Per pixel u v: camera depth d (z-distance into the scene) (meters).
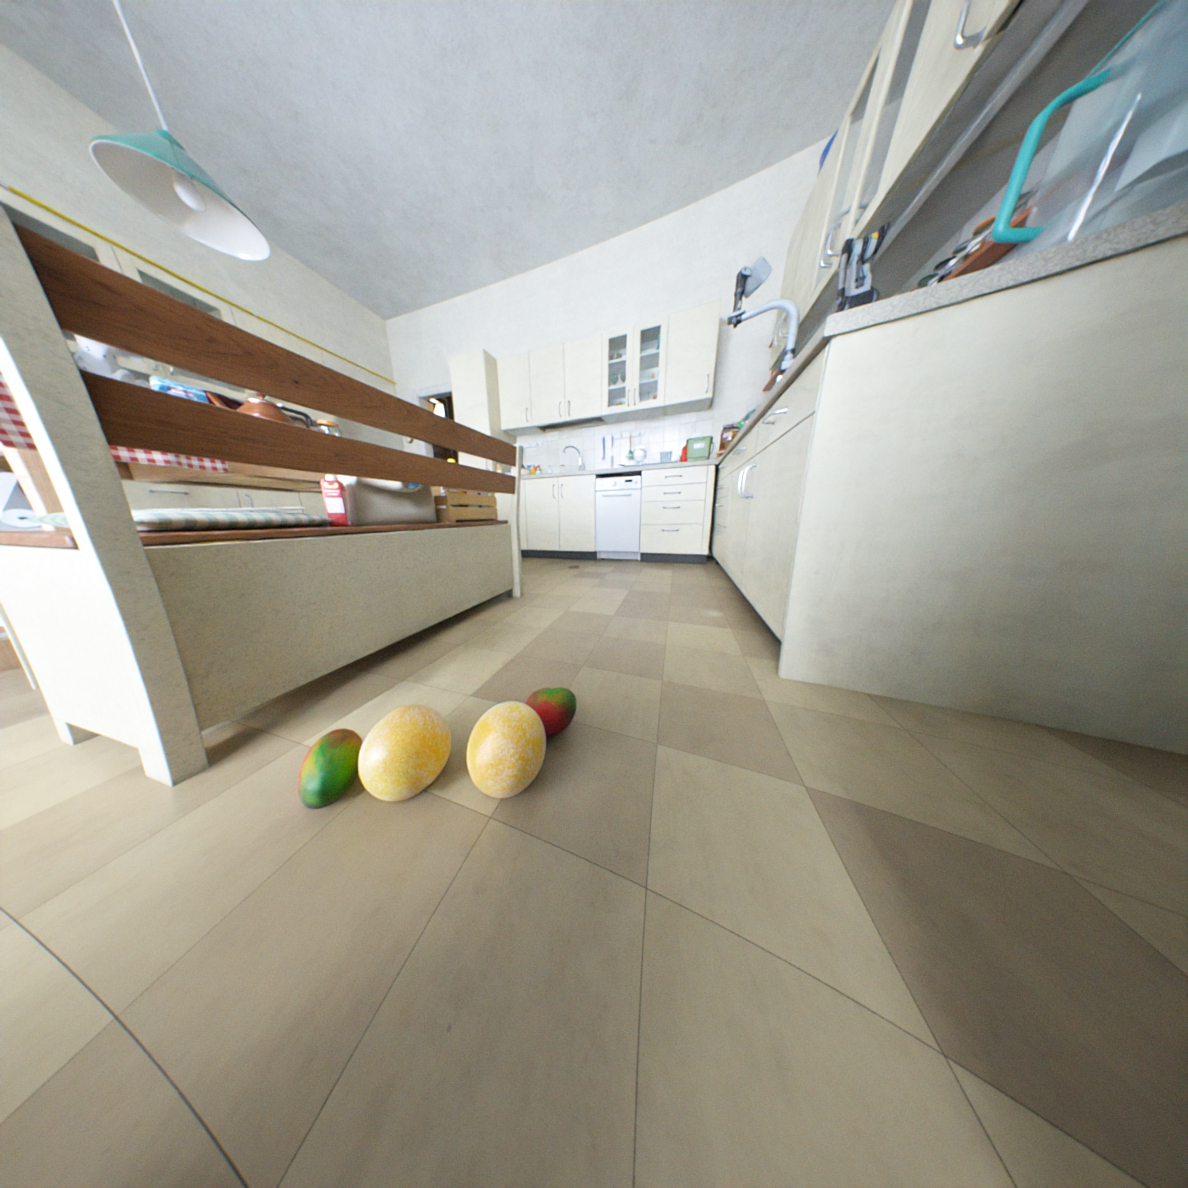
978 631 0.710
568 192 2.548
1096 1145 0.290
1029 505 0.652
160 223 2.517
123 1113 0.303
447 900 0.394
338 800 0.532
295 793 0.552
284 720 0.745
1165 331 0.581
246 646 0.684
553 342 3.301
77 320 0.484
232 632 0.664
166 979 0.365
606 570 2.504
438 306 3.725
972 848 0.464
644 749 0.613
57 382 0.470
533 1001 0.321
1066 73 0.876
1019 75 0.840
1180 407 0.589
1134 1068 0.323
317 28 1.883
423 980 0.337
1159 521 0.614
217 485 1.440
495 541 1.543
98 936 0.408
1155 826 0.524
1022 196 1.005
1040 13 0.777
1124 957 0.385
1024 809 0.526
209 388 2.443
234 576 0.661
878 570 0.744
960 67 0.861
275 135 2.306
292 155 2.399
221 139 2.368
